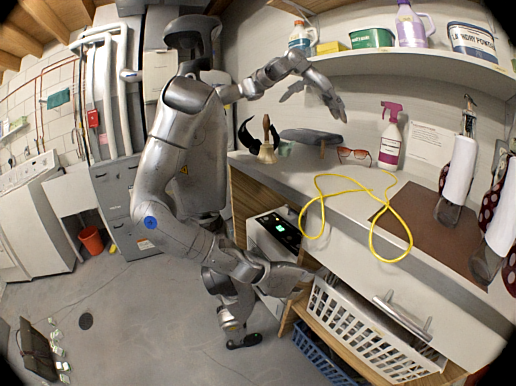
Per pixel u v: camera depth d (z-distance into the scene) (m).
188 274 1.170
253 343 0.692
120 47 0.690
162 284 1.056
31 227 0.593
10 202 0.413
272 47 0.936
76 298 0.714
